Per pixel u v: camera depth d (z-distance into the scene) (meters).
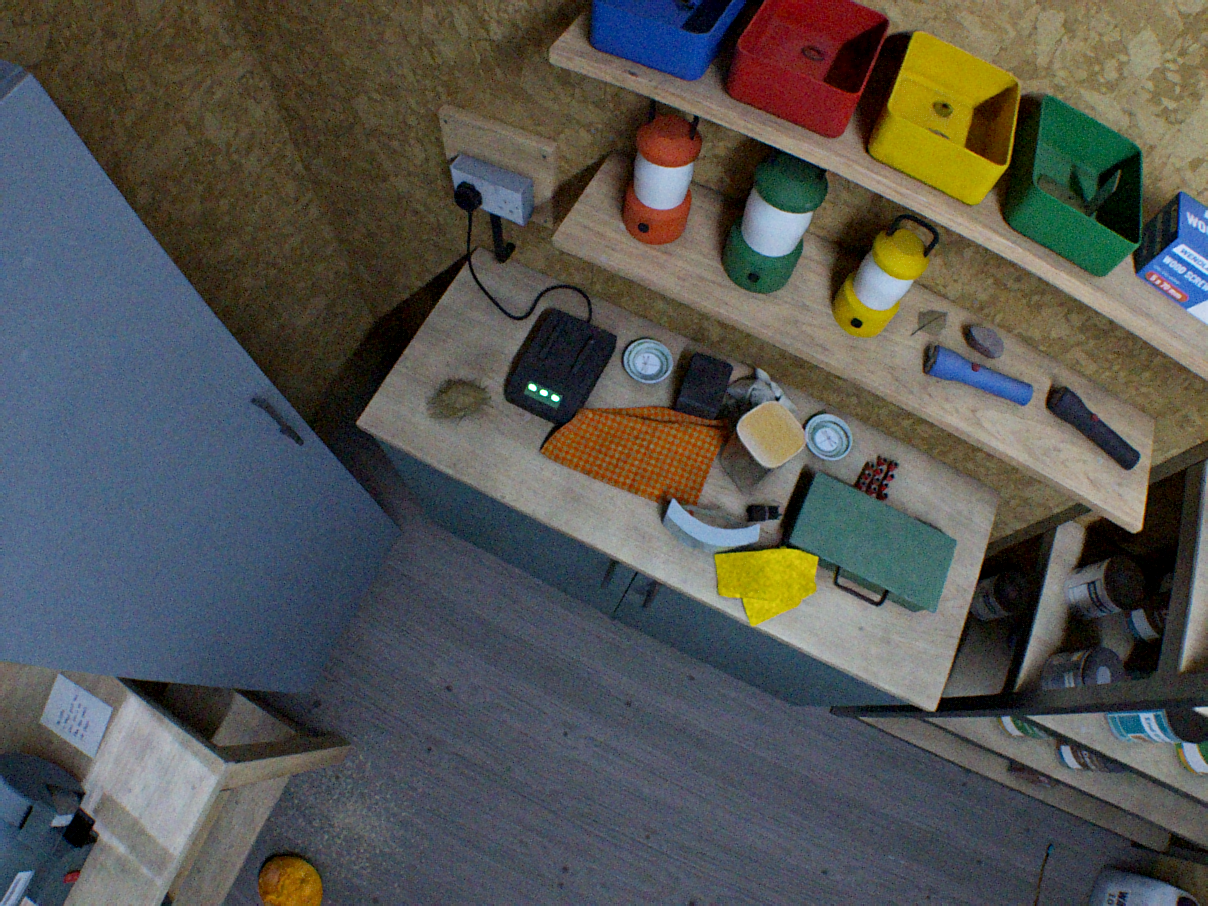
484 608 2.041
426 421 1.294
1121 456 0.827
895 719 1.835
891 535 1.162
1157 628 1.060
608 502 1.249
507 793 1.858
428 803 1.840
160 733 1.058
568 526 1.232
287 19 1.031
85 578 0.827
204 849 1.578
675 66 0.613
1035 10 0.526
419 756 1.886
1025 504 1.269
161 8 0.905
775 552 1.166
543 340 1.290
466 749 1.898
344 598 1.817
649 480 1.264
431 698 1.944
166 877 0.972
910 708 1.470
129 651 0.985
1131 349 0.807
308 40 1.063
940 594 1.127
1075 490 0.832
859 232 0.915
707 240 0.947
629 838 1.822
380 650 1.987
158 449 0.880
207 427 0.967
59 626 0.804
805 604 1.192
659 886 1.776
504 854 1.798
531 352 1.280
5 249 0.526
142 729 1.058
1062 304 0.819
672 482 1.264
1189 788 1.029
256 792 1.643
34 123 0.493
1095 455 0.851
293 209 1.518
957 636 1.175
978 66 0.593
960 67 0.606
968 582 1.211
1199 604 0.758
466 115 1.063
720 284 0.921
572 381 1.262
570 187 1.135
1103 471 0.843
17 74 0.465
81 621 0.847
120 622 0.937
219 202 1.282
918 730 1.824
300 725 1.900
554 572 1.752
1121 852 1.779
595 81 0.900
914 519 1.173
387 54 1.023
